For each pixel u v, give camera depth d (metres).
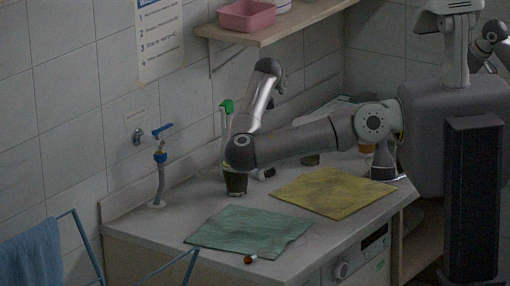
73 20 3.767
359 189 4.167
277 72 3.769
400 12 4.741
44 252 3.704
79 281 4.006
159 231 3.966
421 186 3.579
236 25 4.137
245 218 4.017
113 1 3.884
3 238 3.713
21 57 3.633
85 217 3.972
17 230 3.752
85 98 3.871
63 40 3.751
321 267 3.911
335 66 4.907
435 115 3.511
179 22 4.143
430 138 3.532
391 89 4.869
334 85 4.899
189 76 4.236
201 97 4.307
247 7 4.266
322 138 3.557
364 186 4.189
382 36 4.818
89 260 4.024
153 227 3.991
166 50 4.120
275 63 3.769
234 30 4.152
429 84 3.608
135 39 3.995
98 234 4.035
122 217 4.058
